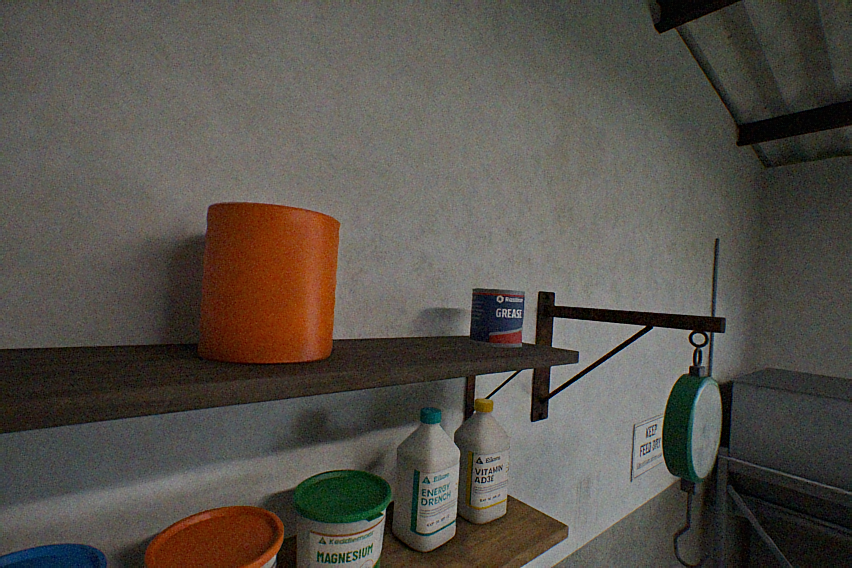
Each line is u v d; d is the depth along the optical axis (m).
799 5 1.459
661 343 1.616
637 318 0.891
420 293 0.807
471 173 0.889
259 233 0.428
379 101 0.731
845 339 2.300
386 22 0.735
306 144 0.646
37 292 0.452
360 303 0.720
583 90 1.175
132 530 0.516
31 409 0.272
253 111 0.593
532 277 1.046
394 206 0.760
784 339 2.498
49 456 0.463
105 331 0.491
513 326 0.720
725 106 2.051
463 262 0.882
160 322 0.527
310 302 0.458
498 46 0.932
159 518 0.534
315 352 0.467
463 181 0.874
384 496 0.567
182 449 0.549
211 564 0.410
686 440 0.732
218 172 0.565
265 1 0.598
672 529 1.766
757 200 2.540
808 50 1.673
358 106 0.704
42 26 0.447
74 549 0.412
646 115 1.455
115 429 0.501
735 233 2.246
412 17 0.772
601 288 1.284
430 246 0.820
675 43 1.605
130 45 0.498
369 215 0.725
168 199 0.529
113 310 0.496
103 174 0.485
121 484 0.507
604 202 1.278
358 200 0.710
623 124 1.343
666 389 1.666
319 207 0.664
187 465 0.553
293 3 0.625
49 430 0.462
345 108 0.688
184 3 0.533
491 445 0.716
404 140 0.769
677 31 1.655
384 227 0.747
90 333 0.482
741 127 2.205
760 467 1.827
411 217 0.786
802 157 2.486
